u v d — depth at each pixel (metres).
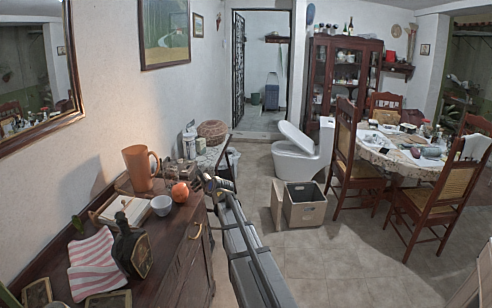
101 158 0.927
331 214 2.166
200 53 2.199
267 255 0.472
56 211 0.665
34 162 0.575
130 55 1.073
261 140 3.802
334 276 1.503
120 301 0.490
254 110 5.048
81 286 0.499
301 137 2.705
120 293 0.515
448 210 1.417
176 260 0.760
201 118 2.416
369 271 1.509
